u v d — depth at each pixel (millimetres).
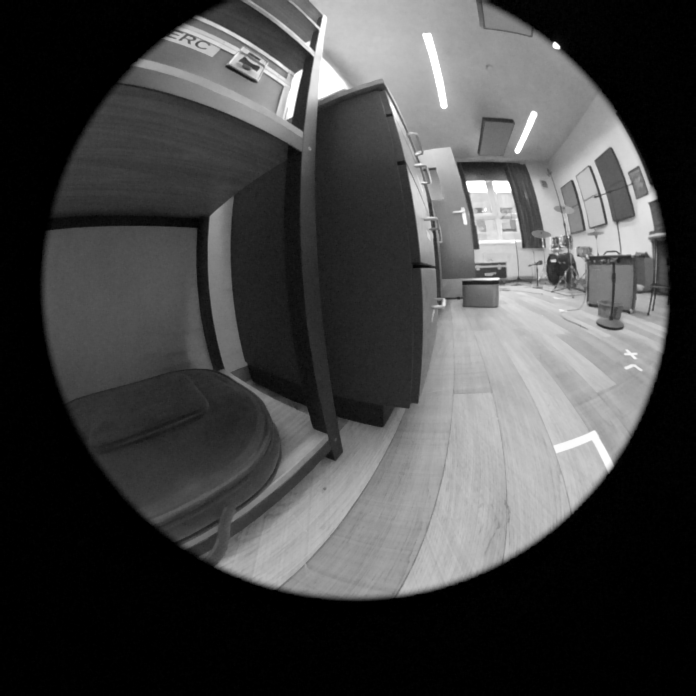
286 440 238
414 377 341
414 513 121
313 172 265
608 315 372
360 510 143
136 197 175
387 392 367
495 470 151
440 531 70
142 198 193
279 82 188
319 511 138
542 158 2302
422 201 507
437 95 1713
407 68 1237
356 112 336
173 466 63
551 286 2034
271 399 367
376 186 341
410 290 333
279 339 494
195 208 371
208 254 506
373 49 931
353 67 1283
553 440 127
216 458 112
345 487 199
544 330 679
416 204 352
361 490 191
